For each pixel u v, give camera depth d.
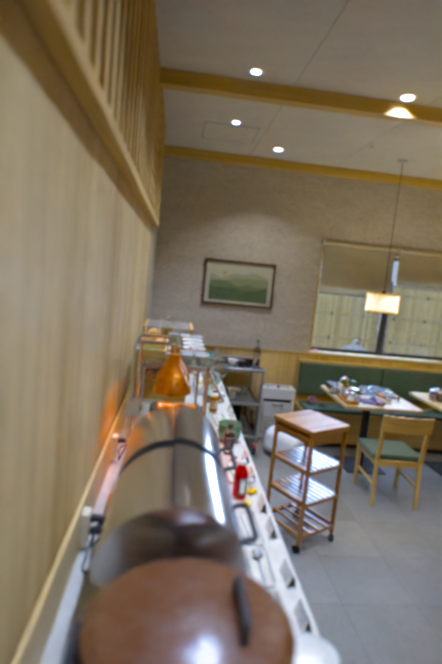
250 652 0.748
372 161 4.382
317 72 2.646
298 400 5.379
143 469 1.311
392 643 2.343
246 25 2.225
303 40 2.311
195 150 4.555
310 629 1.238
